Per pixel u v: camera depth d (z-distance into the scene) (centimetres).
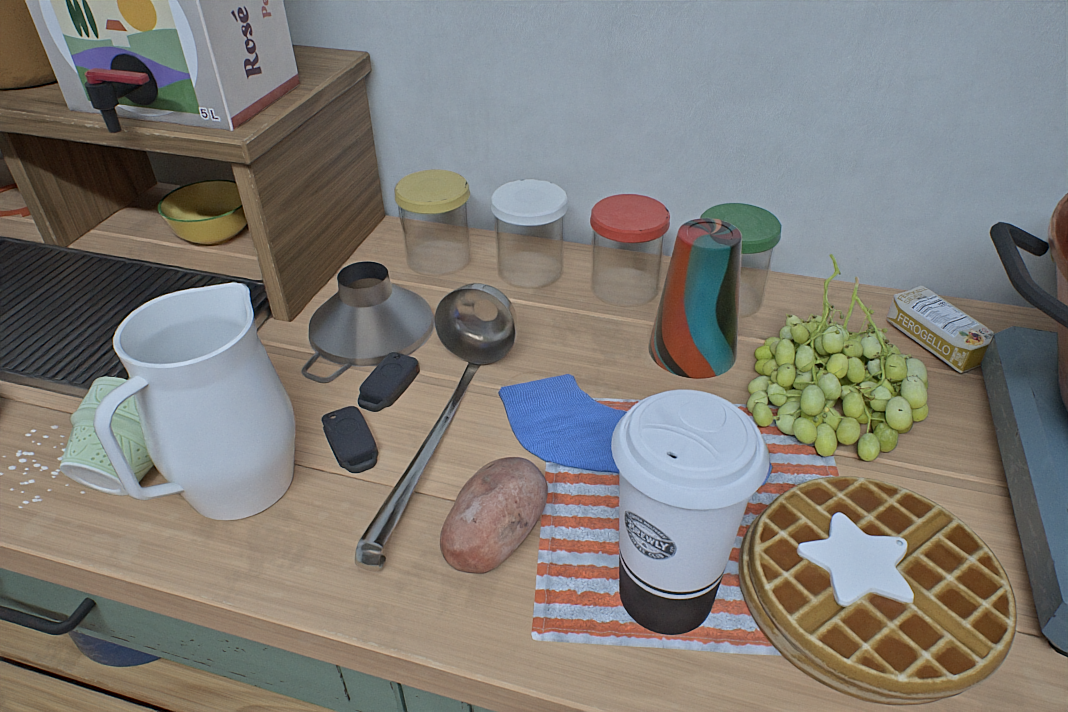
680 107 85.3
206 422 56.5
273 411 60.5
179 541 62.8
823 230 89.2
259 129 73.2
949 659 50.0
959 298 87.7
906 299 80.9
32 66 79.9
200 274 90.7
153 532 63.6
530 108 90.4
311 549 62.1
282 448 62.3
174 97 72.2
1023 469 60.9
